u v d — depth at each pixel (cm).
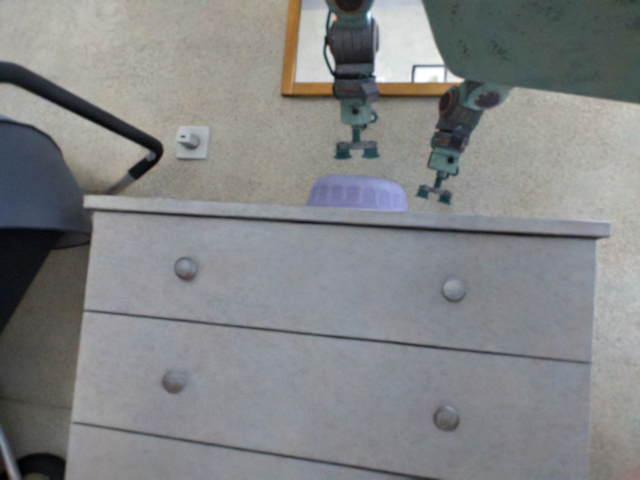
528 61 29.6
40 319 130.5
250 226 78.5
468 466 69.0
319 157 119.3
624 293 103.6
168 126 128.1
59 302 129.8
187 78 128.3
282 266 76.9
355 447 72.3
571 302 68.3
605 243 105.2
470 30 28.7
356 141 85.2
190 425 77.6
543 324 68.8
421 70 115.1
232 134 124.4
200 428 77.2
